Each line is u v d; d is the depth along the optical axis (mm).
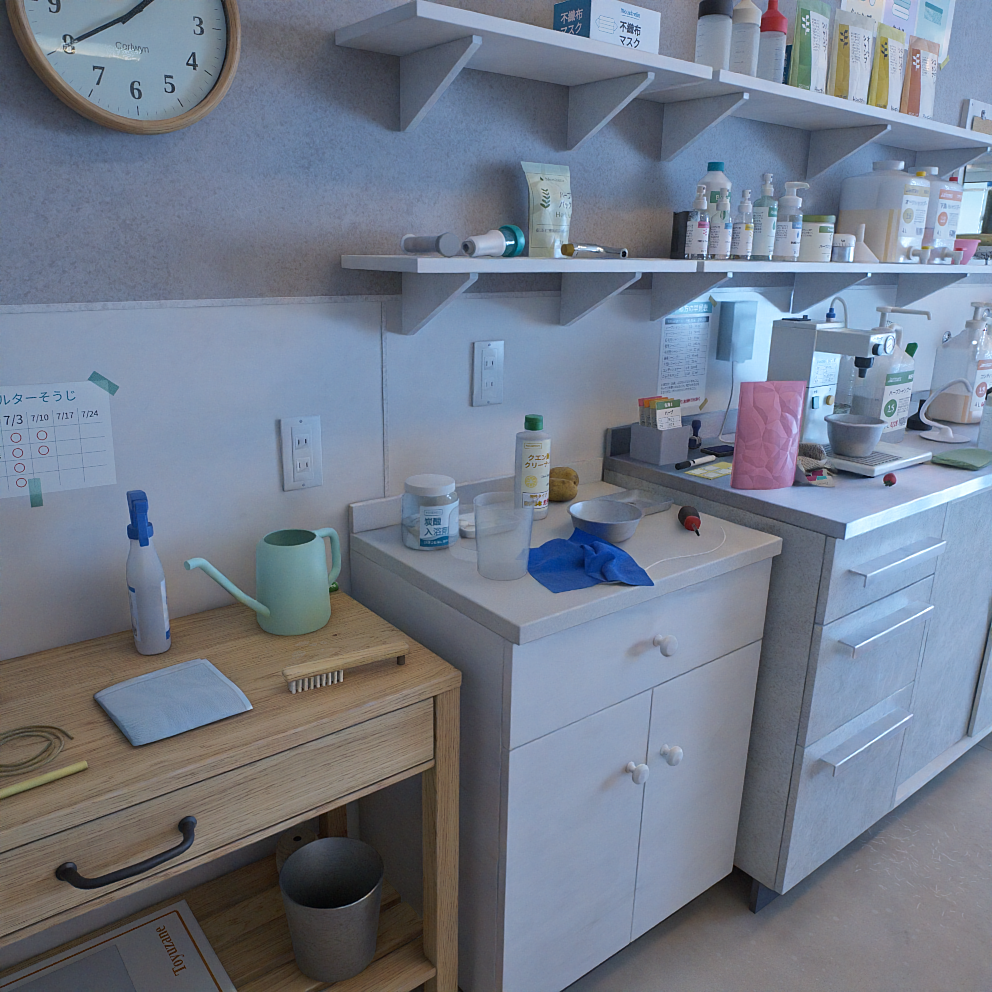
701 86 1474
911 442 1981
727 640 1446
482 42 1190
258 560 1221
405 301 1387
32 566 1141
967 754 2215
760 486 1555
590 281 1540
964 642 1954
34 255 1054
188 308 1189
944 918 1659
